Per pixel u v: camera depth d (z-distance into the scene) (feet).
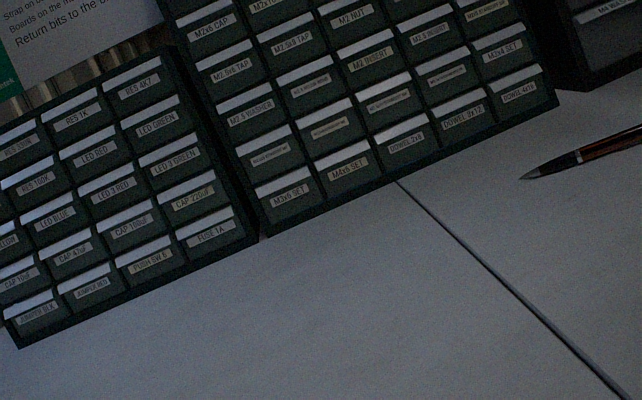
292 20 2.200
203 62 2.194
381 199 2.209
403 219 1.909
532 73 2.282
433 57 2.287
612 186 1.461
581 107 2.205
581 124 2.019
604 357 0.902
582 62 2.330
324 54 2.254
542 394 0.891
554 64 2.533
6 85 2.682
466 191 1.899
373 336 1.296
